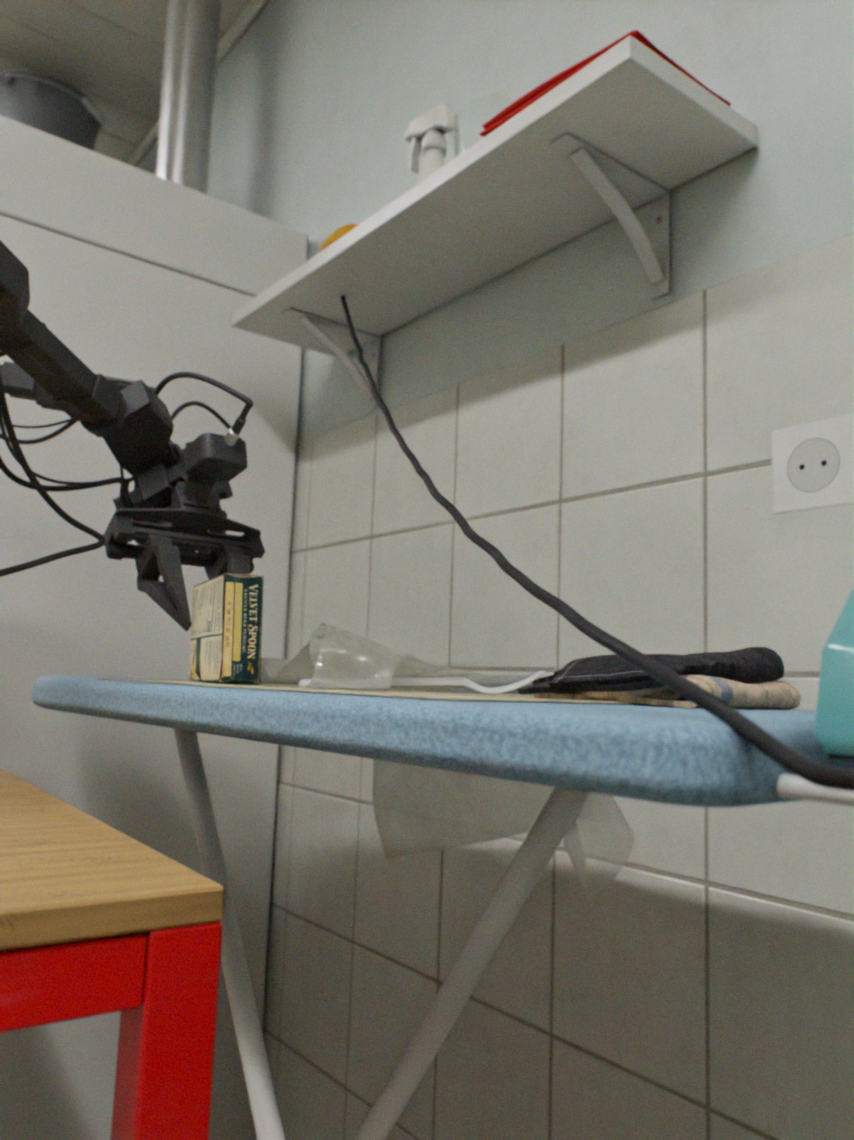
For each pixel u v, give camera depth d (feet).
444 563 4.032
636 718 1.062
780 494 2.738
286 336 4.717
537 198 3.292
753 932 2.656
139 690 2.184
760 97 2.972
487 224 3.491
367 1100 4.055
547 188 3.224
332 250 3.824
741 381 2.894
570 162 3.060
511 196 3.286
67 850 1.568
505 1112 3.373
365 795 4.330
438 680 2.592
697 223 3.122
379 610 4.407
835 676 1.021
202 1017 1.310
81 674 4.377
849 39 2.738
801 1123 2.482
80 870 1.416
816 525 2.635
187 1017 1.298
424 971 3.839
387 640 4.324
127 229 4.703
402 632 4.232
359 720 1.450
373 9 5.143
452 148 4.361
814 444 2.666
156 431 2.791
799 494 2.688
